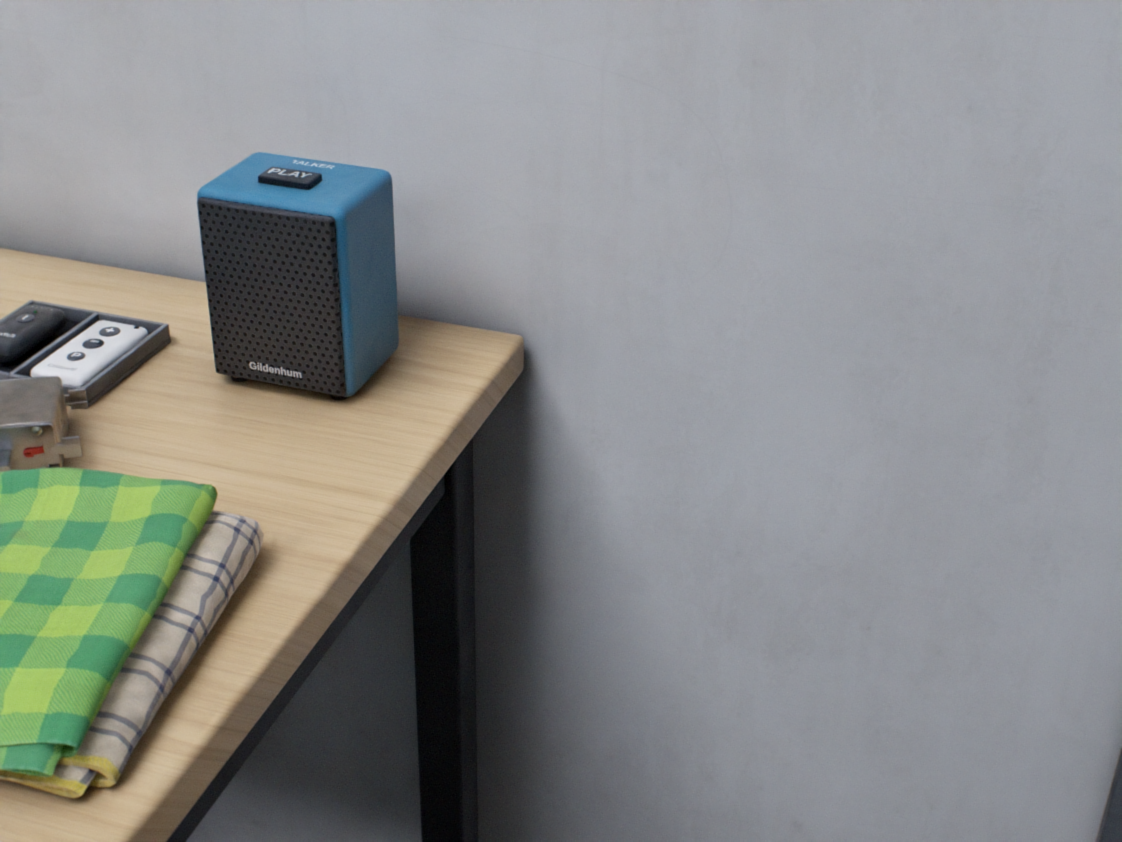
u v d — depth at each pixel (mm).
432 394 791
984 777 914
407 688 1035
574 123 792
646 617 938
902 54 721
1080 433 786
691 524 893
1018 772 904
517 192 823
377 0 794
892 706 910
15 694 530
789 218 780
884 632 886
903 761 928
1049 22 693
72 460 724
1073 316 756
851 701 918
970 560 844
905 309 783
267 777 1128
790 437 842
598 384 866
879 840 965
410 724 1051
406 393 792
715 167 779
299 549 662
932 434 813
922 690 897
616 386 863
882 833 961
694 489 880
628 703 977
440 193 839
